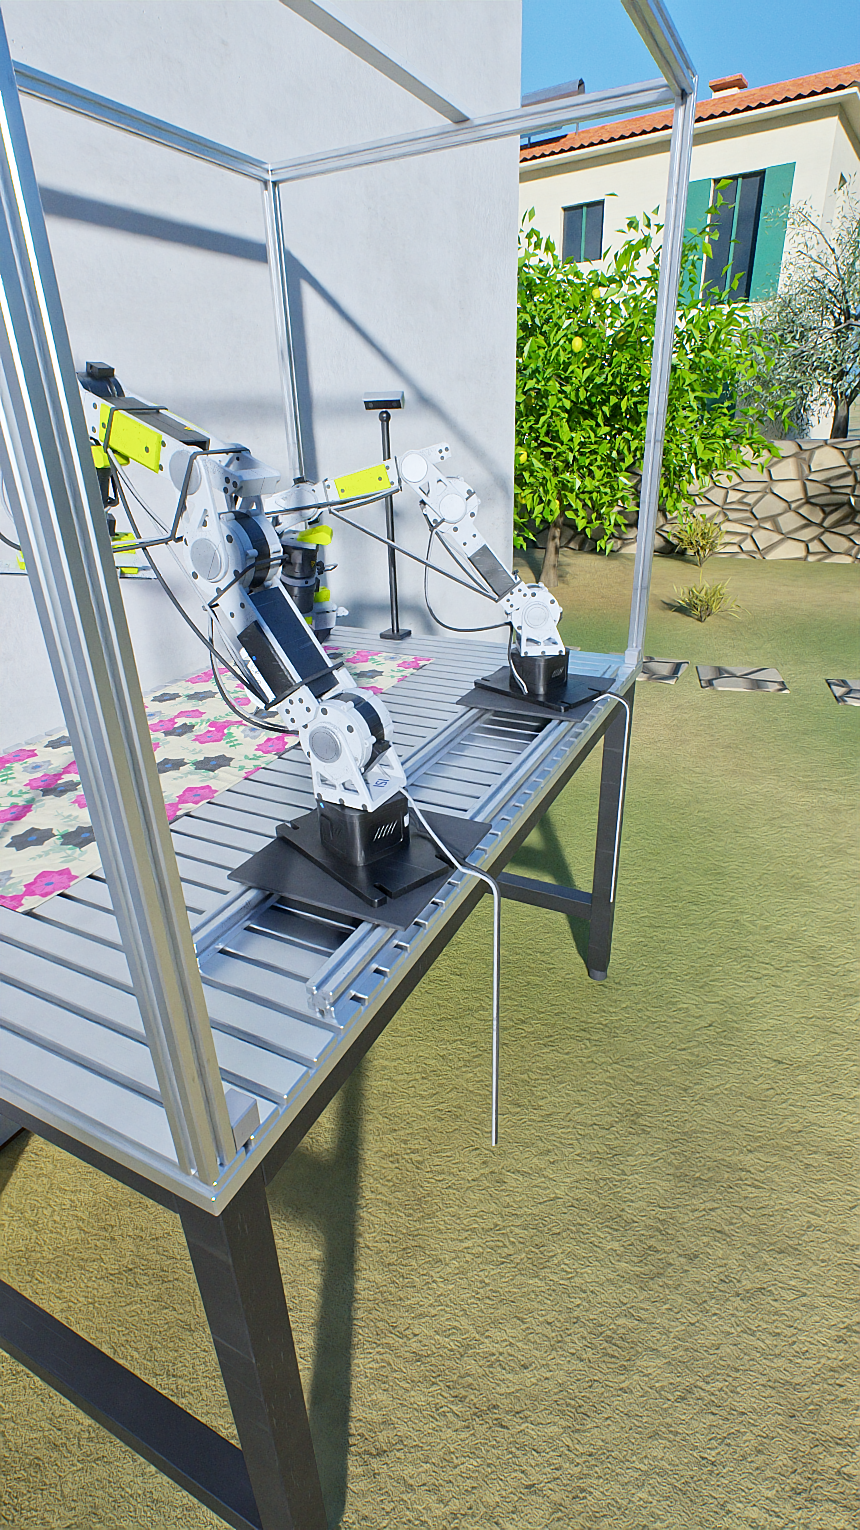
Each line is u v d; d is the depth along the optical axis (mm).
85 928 817
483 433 3045
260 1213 619
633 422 4985
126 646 386
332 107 1926
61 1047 663
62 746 1287
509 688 1346
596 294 5354
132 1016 693
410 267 2369
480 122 1363
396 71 1171
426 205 2389
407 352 2438
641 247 4758
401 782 848
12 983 754
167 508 1674
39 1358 1008
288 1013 701
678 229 1292
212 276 1674
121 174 1437
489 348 2961
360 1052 736
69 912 845
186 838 988
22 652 1425
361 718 786
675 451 4927
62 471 339
